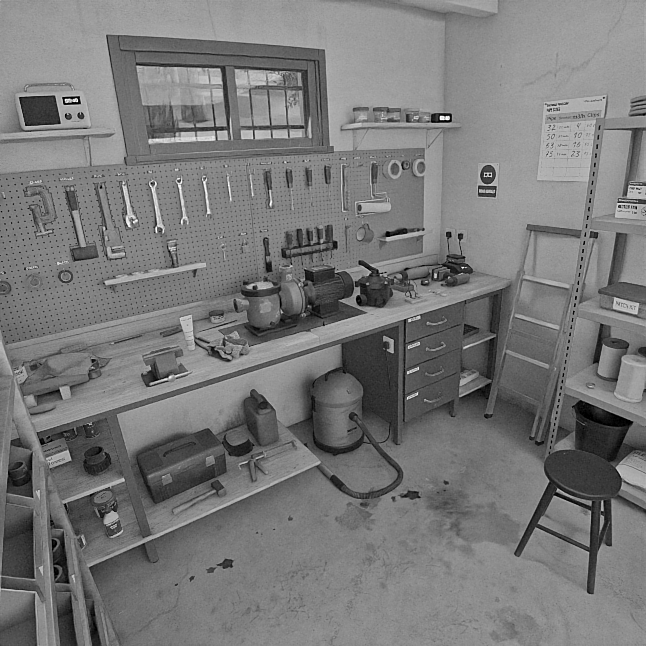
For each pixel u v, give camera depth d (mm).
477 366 3203
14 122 1681
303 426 2908
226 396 2592
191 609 1711
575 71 2129
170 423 2441
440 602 1684
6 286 1783
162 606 1726
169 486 2067
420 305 2350
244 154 2209
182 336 2117
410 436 2735
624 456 2265
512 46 2371
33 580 705
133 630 1630
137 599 1759
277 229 2441
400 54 2582
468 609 1647
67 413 1498
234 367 1818
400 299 2467
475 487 2276
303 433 2833
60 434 2034
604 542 1881
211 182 2167
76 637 872
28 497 892
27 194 1738
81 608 1001
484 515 2092
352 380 2517
